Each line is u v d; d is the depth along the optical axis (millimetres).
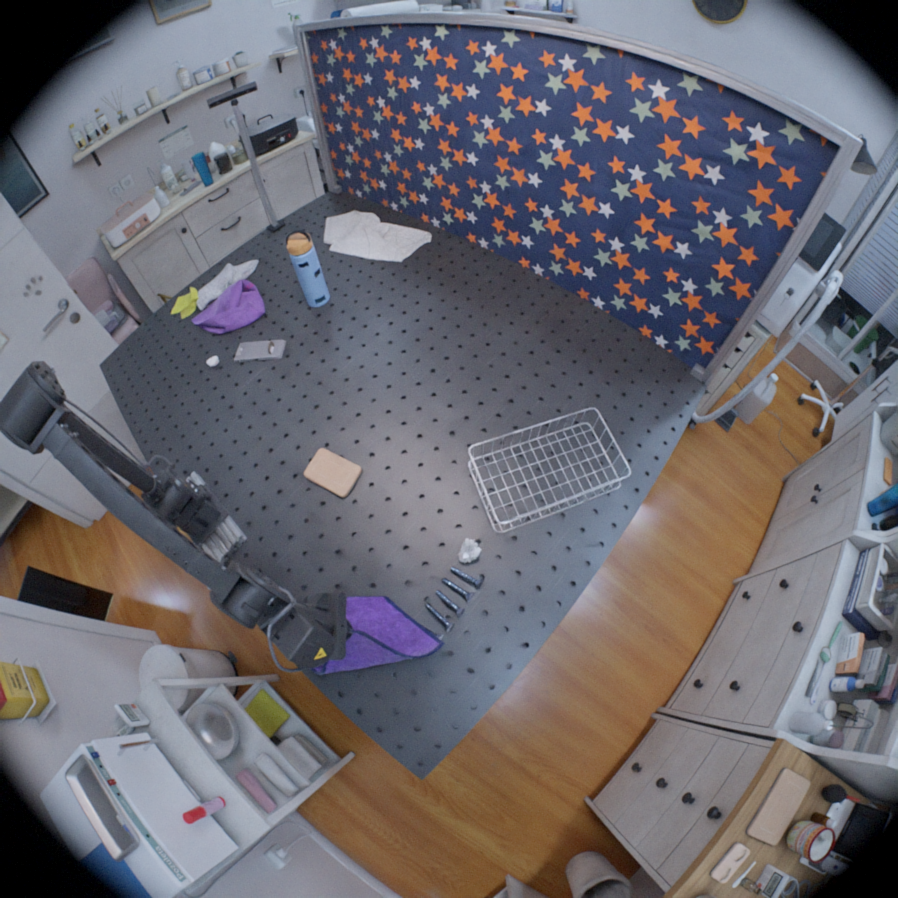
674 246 810
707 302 855
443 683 705
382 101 966
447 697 693
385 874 1062
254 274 1224
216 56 1365
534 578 796
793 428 1963
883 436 1076
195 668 1162
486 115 834
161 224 1585
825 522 1170
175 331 1121
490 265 1204
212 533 798
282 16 1418
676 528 1723
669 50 441
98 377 1345
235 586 486
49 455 1271
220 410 975
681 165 645
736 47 1351
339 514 854
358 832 1152
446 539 832
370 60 844
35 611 812
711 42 1428
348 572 800
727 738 851
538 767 1293
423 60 772
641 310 1024
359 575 797
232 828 580
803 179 480
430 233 1288
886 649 755
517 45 619
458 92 814
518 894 936
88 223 1483
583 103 665
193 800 574
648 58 495
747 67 1414
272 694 1273
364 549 822
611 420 955
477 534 837
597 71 581
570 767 1287
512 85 720
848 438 1295
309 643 495
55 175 1131
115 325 1685
